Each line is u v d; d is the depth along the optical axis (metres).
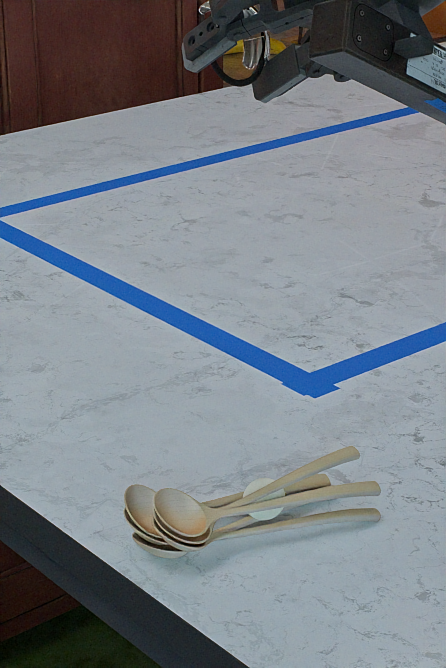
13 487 1.036
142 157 1.787
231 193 1.654
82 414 1.142
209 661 0.875
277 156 1.788
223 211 1.595
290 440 1.100
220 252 1.476
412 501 1.014
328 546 0.961
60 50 2.012
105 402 1.161
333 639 0.865
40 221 1.568
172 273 1.423
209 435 1.108
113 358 1.239
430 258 1.457
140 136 1.874
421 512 1.001
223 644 0.861
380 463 1.066
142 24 2.093
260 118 1.952
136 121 1.942
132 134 1.883
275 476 1.049
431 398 1.164
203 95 2.069
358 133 1.882
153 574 0.931
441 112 0.785
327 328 1.296
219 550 0.957
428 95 0.760
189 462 1.069
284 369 1.216
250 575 0.930
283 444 1.094
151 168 1.745
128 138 1.866
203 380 1.198
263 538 0.971
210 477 1.048
